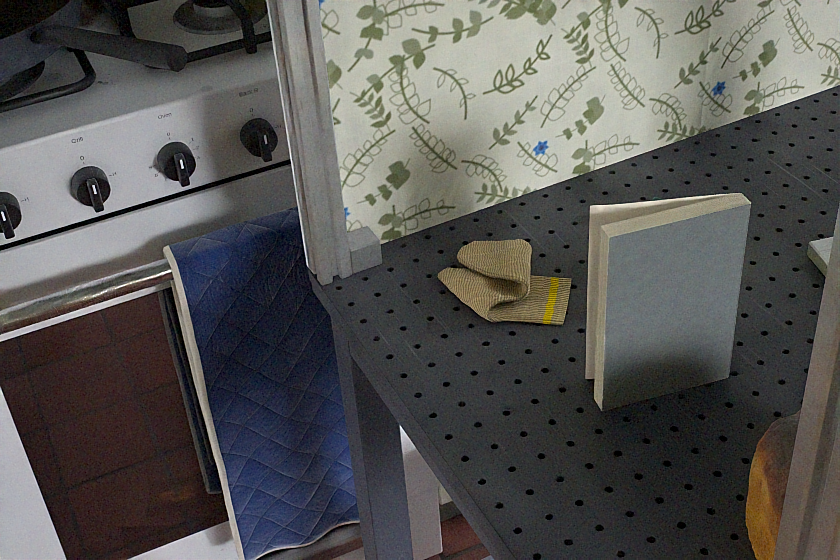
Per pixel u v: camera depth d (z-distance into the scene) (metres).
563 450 0.902
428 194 1.107
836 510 0.462
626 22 1.102
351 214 1.079
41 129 1.130
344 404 1.183
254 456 1.360
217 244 1.184
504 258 1.062
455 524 1.835
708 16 1.144
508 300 1.020
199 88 1.171
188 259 1.172
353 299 1.054
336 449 1.408
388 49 1.002
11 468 1.304
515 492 0.873
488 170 1.124
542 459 0.896
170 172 1.168
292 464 1.377
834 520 0.465
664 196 1.144
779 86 1.241
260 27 1.264
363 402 1.142
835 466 0.453
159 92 1.170
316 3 0.915
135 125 1.149
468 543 1.806
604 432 0.913
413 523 1.666
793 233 1.088
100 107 1.155
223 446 1.319
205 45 1.240
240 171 1.228
